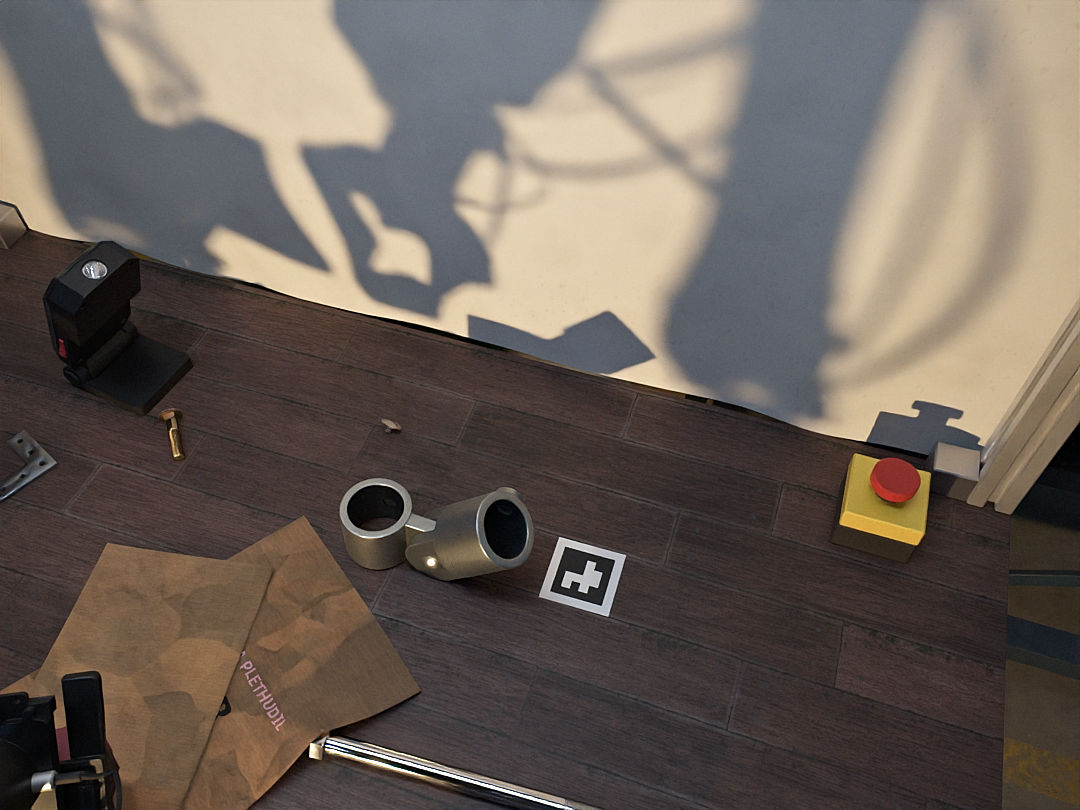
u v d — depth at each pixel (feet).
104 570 2.823
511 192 2.812
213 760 2.482
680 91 2.371
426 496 2.985
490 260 3.064
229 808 2.402
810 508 2.954
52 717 1.896
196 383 3.274
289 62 2.705
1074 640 4.580
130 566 2.833
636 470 3.044
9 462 3.073
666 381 3.221
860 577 2.807
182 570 2.822
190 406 3.212
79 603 2.757
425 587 2.790
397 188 2.960
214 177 3.196
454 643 2.681
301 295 3.509
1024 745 4.842
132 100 3.031
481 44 2.468
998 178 2.272
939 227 2.414
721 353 3.043
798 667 2.636
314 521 2.931
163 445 3.112
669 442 3.113
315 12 2.554
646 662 2.645
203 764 2.477
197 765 2.475
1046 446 2.671
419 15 2.465
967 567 2.828
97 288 2.851
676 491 2.994
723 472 3.039
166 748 2.499
